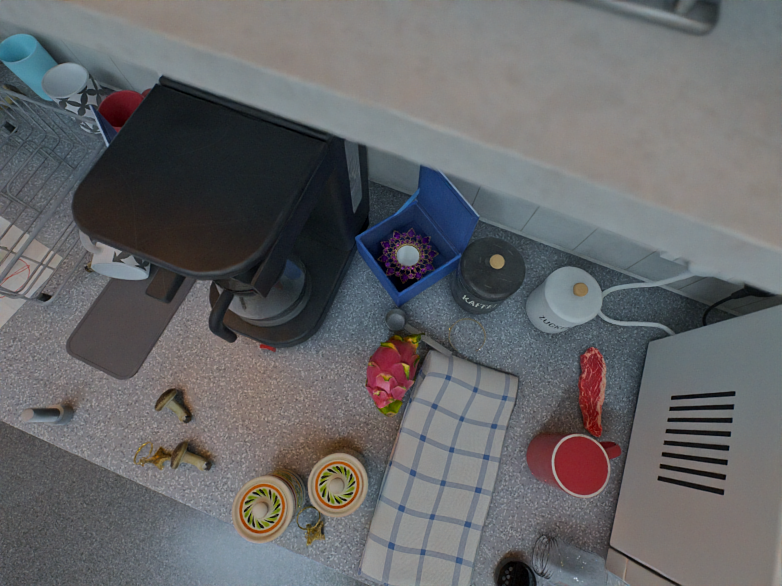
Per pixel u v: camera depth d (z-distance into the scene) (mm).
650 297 704
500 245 601
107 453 588
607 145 102
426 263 680
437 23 113
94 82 700
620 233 113
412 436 594
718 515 416
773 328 436
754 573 357
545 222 672
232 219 351
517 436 622
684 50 114
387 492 571
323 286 641
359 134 116
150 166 364
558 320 600
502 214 699
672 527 469
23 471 1374
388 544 545
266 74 107
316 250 660
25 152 716
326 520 574
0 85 784
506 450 615
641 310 696
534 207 647
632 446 600
